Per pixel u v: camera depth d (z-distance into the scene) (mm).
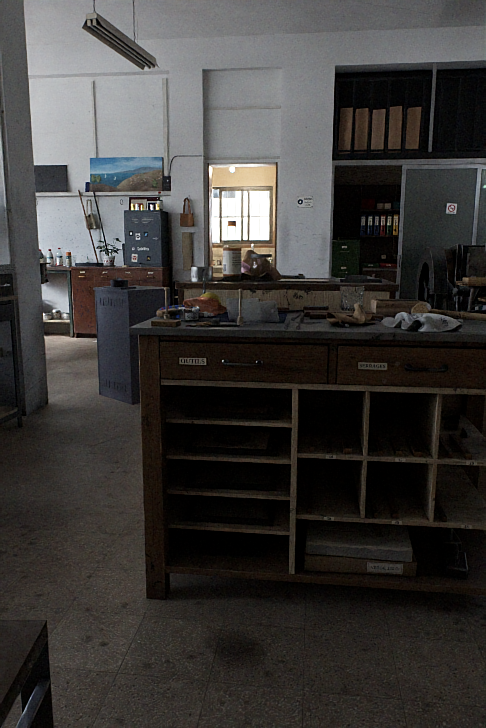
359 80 6855
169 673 1545
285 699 1456
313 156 7076
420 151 6919
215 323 1780
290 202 7211
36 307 4053
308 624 1750
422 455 1720
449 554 1858
